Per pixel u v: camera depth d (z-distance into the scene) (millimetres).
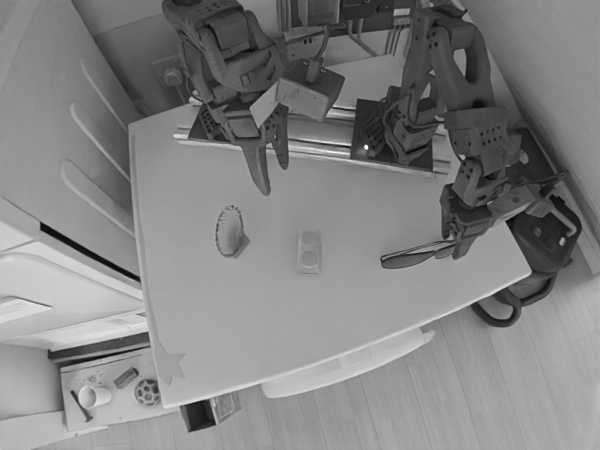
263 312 439
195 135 531
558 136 808
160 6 669
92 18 634
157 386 873
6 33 325
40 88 397
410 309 431
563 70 409
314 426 1078
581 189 921
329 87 229
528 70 650
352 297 442
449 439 1022
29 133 361
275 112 298
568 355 1104
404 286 445
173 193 527
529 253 1020
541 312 1193
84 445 1045
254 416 1101
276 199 512
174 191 528
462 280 443
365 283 450
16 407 736
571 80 402
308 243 439
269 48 269
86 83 553
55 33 451
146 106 913
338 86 234
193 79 386
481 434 1017
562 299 1207
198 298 451
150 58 788
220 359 414
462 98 278
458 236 363
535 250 995
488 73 278
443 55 265
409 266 448
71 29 509
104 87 626
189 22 260
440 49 264
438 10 282
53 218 386
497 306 1221
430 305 431
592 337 1123
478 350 1154
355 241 477
